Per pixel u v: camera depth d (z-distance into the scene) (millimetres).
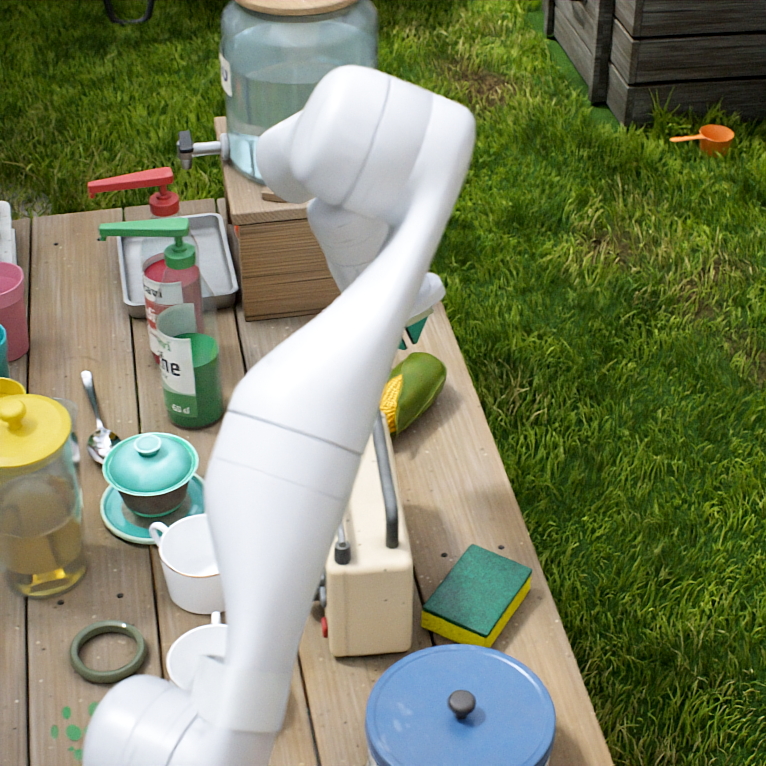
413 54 4077
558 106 3817
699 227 3409
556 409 2848
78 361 1731
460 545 1484
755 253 3274
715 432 2801
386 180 902
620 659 2338
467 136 915
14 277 1718
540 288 3171
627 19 3615
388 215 926
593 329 3060
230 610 881
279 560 875
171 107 3894
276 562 874
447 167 903
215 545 893
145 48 4159
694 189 3459
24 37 4279
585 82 4011
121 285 1858
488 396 2856
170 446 1485
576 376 2889
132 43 4192
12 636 1383
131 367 1721
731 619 2423
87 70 4078
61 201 3418
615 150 3652
